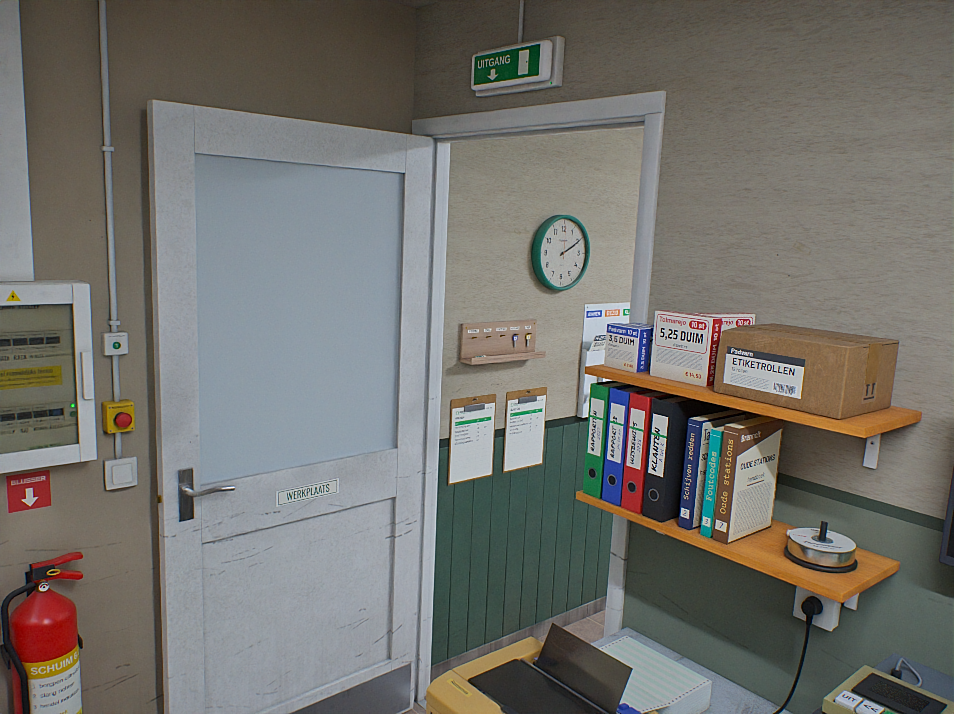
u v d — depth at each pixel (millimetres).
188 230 2080
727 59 1742
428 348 2750
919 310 1483
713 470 1592
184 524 2206
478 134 2445
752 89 1703
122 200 2098
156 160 1997
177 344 2110
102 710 2291
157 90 2109
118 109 2055
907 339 1503
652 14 1882
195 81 2168
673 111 1859
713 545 1584
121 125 2066
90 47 1990
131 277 2145
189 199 2069
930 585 1507
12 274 1923
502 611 3321
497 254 2975
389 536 2731
